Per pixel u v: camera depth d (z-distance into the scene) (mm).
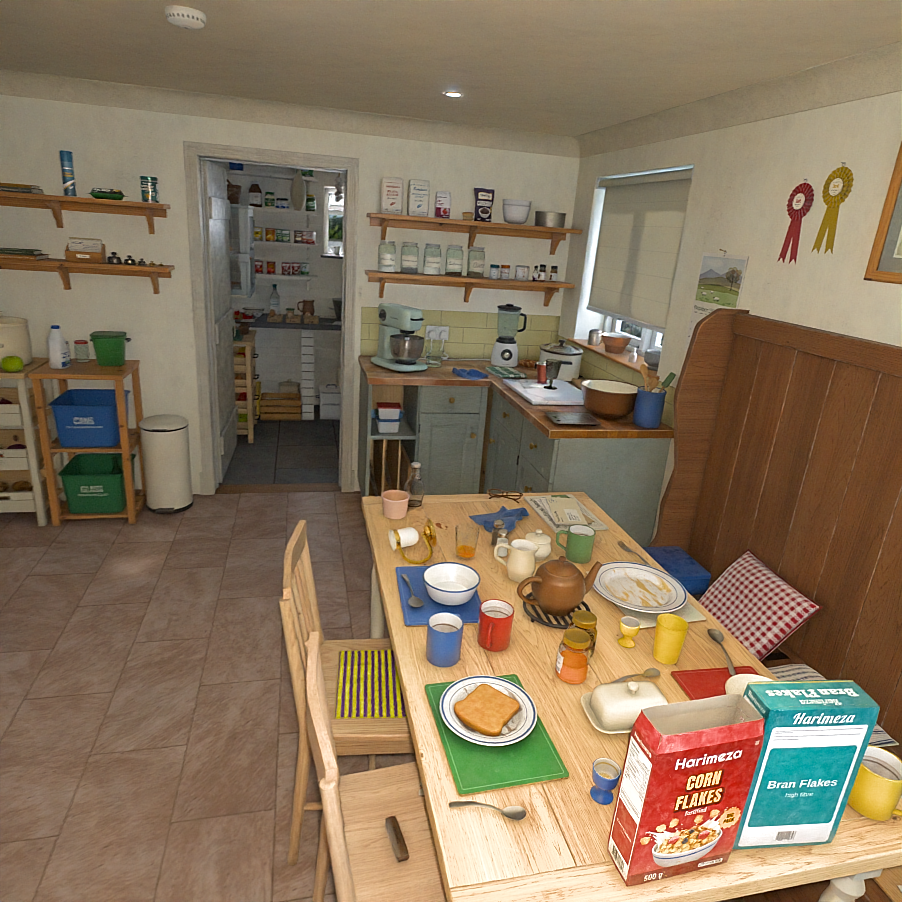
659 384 3014
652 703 1303
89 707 2269
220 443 4131
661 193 3101
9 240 3358
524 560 1800
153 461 3631
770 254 2310
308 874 1751
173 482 3697
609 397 2906
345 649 1966
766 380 2243
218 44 2279
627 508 2966
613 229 3571
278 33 2083
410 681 1398
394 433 3666
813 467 2039
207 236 3701
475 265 3789
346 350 3933
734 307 2493
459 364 3932
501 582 1823
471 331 4074
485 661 1483
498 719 1271
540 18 1745
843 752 1016
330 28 1985
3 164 3243
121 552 3294
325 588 3114
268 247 5609
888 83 1835
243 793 1980
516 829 1070
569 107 2900
